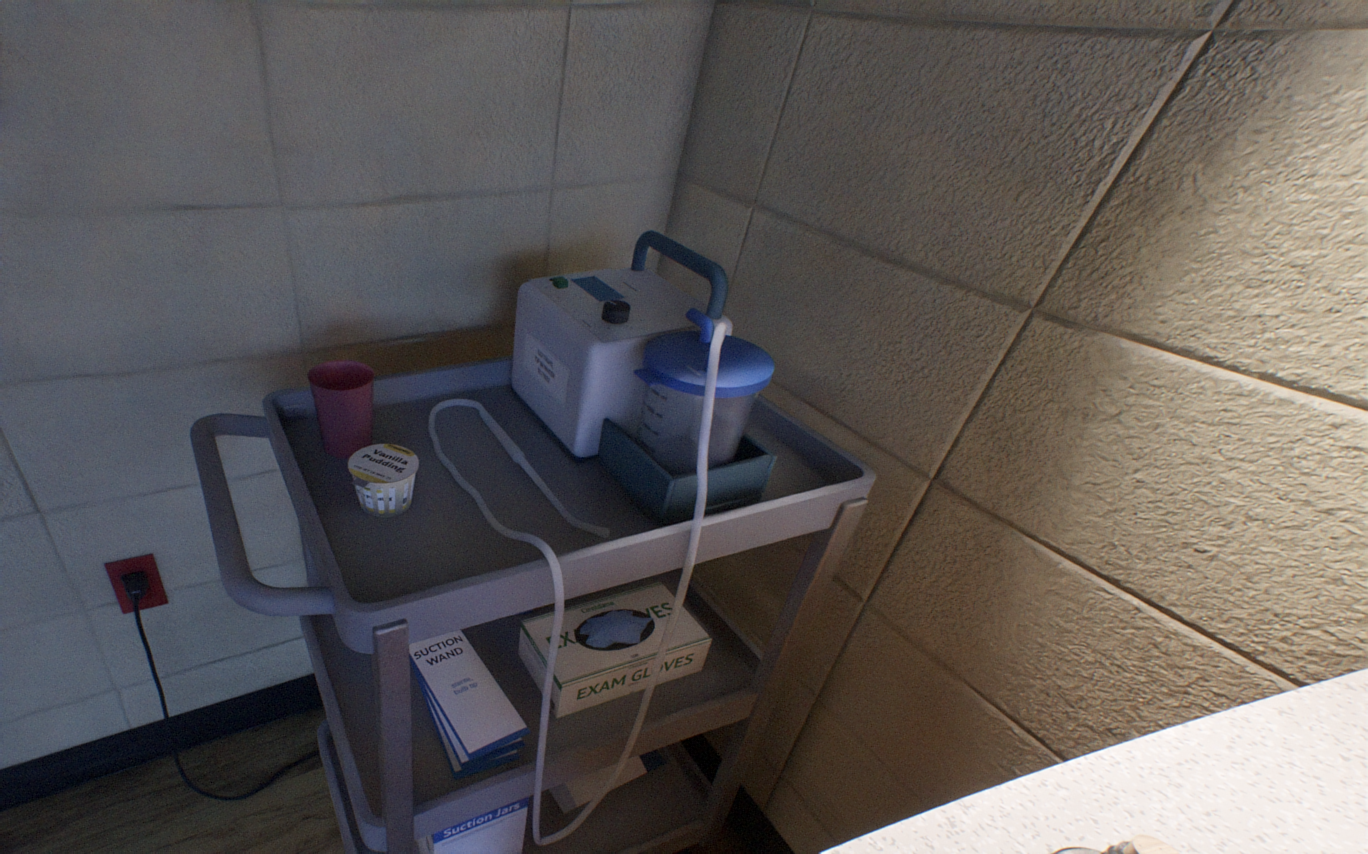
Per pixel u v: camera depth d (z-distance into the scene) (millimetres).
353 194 1018
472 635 1112
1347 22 596
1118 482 743
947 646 933
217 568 1294
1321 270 618
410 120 995
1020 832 457
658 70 1091
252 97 916
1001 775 916
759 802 1351
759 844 1376
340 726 937
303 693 1569
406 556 736
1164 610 737
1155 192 685
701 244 1173
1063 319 753
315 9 894
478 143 1045
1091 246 726
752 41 1023
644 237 917
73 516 1138
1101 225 718
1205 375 678
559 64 1031
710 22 1084
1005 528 839
